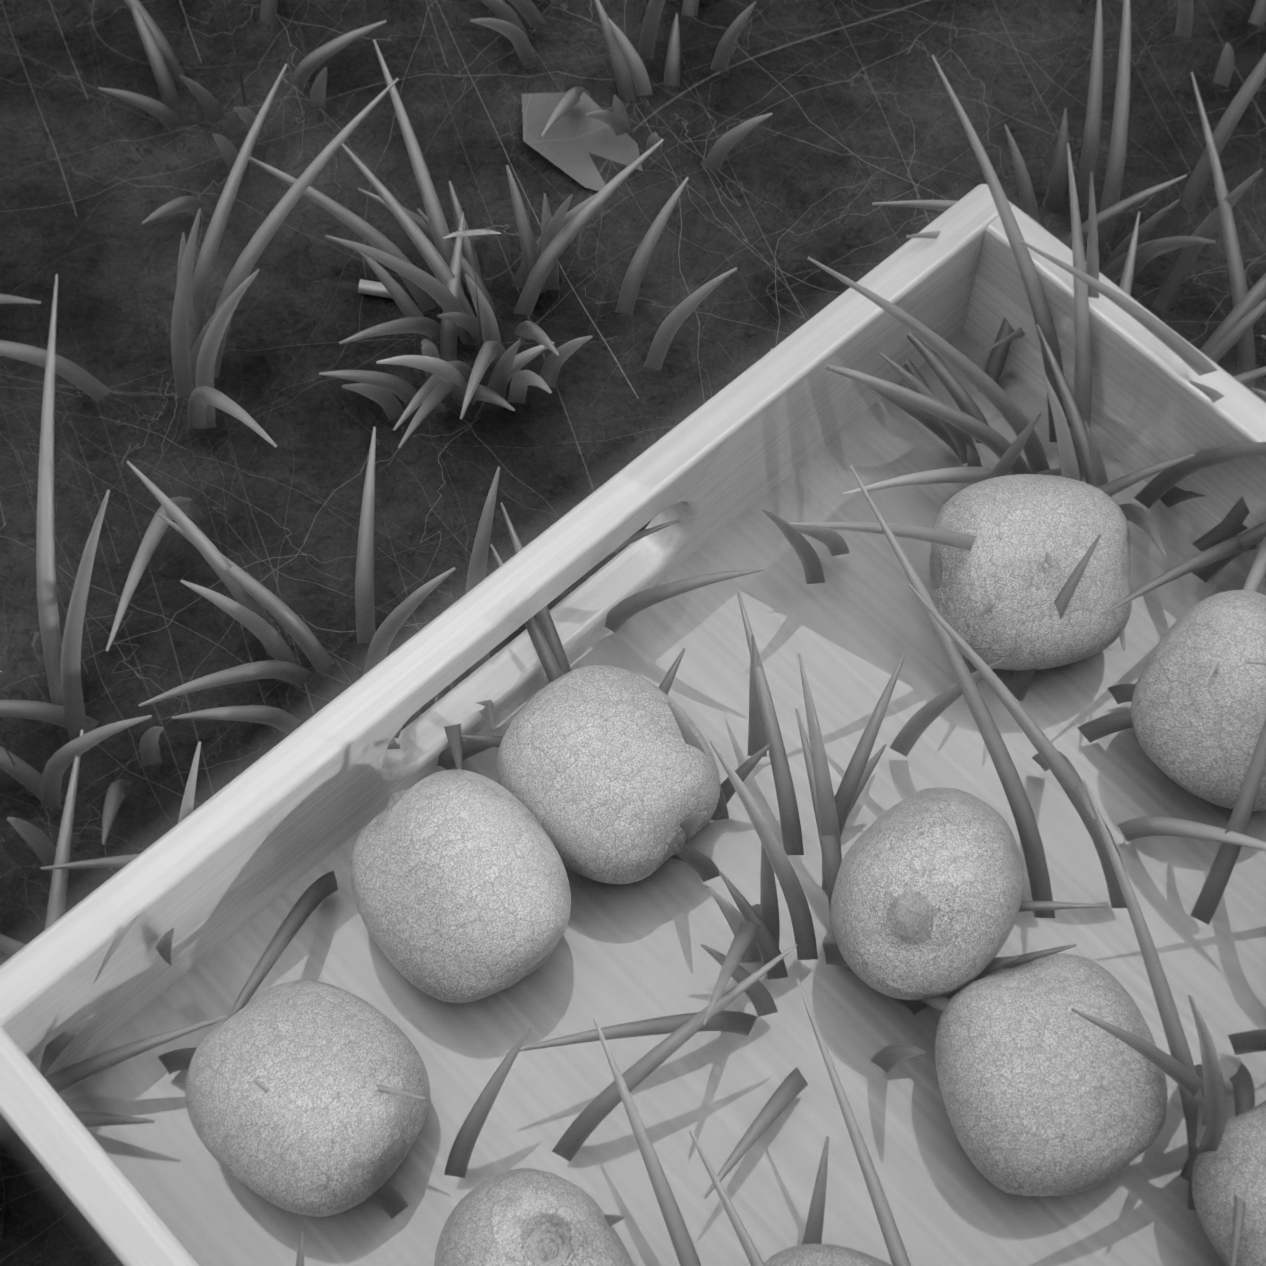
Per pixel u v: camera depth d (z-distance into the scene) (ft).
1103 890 1.725
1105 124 2.122
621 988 1.684
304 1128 1.500
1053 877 1.729
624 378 1.977
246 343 1.987
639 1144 1.486
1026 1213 1.607
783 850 1.574
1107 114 2.127
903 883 1.558
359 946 1.698
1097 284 1.705
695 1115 1.638
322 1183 1.507
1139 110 2.130
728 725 1.788
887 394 1.868
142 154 2.088
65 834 1.648
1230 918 1.715
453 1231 1.466
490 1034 1.666
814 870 1.730
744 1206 1.607
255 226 2.050
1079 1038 1.532
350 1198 1.530
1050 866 1.734
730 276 2.032
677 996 1.681
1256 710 1.649
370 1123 1.514
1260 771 1.626
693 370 1.982
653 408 1.962
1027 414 1.932
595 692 1.663
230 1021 1.559
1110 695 1.804
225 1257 1.587
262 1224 1.598
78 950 1.540
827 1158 1.523
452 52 2.154
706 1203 1.608
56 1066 1.629
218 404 1.774
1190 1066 1.529
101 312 2.001
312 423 1.948
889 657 1.819
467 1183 1.613
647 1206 1.607
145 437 1.938
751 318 2.010
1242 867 1.735
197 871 1.579
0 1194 1.627
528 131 2.093
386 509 1.908
